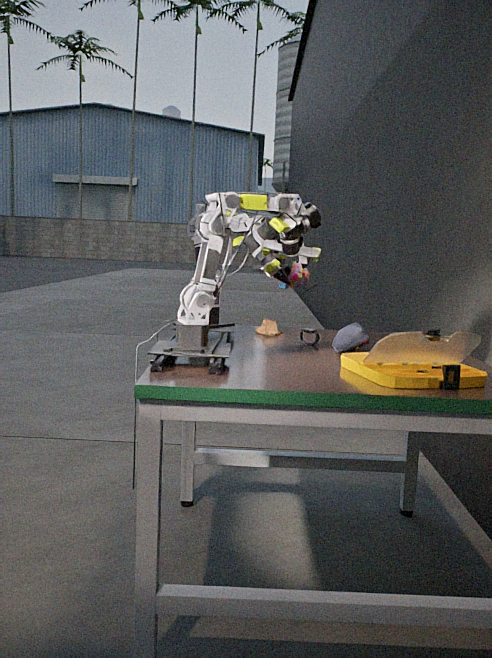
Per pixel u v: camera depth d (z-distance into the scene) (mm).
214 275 1681
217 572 2049
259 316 9348
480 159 2666
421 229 3578
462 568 2146
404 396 1417
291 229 1742
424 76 3668
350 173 6517
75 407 3945
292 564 2122
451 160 3073
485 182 2595
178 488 2729
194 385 1429
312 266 10456
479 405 1417
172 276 18667
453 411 1419
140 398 1420
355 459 2512
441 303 3130
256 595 1505
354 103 6460
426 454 3271
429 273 3371
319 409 1431
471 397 1432
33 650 1625
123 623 1756
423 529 2433
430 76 3535
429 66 3567
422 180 3606
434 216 3325
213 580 2000
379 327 4647
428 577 2077
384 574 2083
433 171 3384
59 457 3045
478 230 2651
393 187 4382
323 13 10568
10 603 1827
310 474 2967
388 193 4543
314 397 1417
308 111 13051
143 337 6868
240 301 11621
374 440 3538
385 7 4991
